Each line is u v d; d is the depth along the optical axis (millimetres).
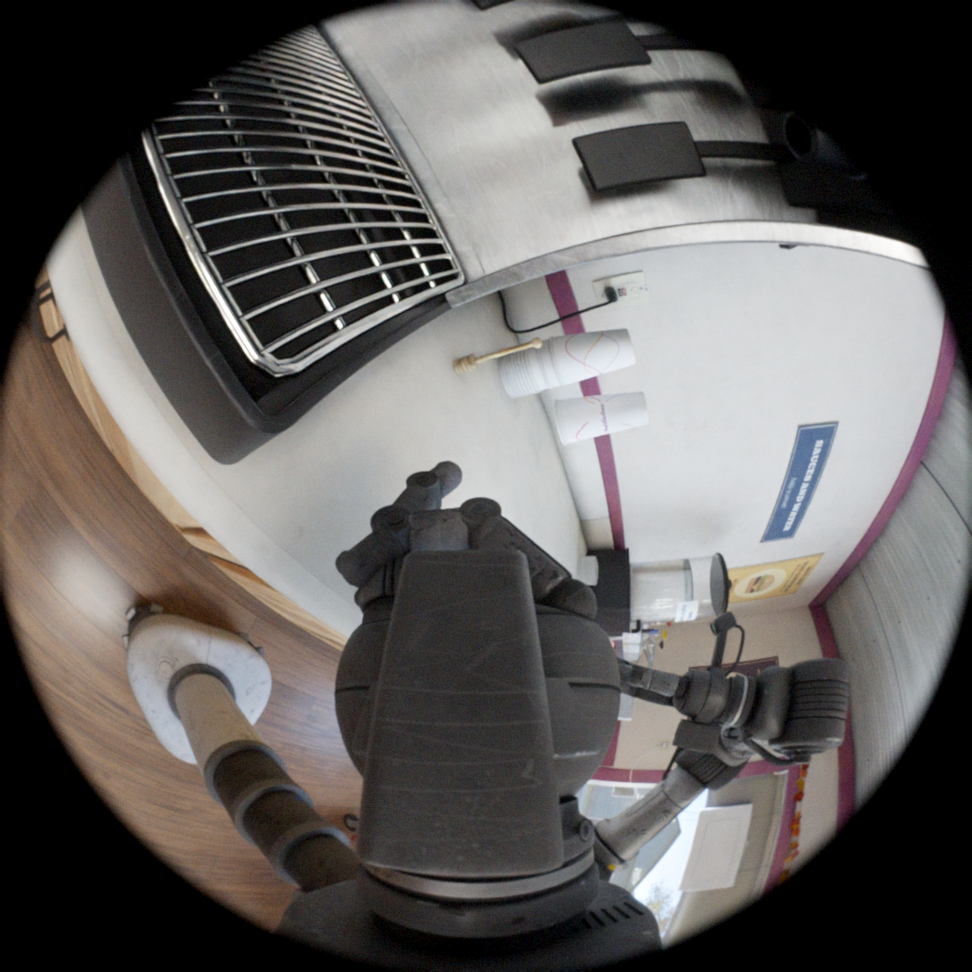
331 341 93
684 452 700
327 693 916
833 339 315
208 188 56
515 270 142
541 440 641
